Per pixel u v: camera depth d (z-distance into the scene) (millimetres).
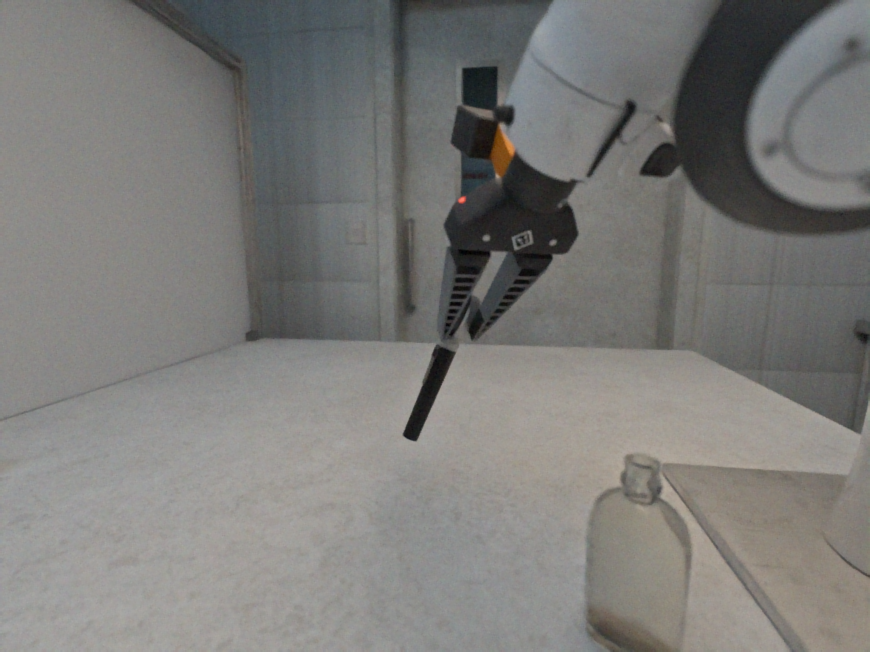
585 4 216
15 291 711
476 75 3497
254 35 1611
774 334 1519
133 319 938
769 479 482
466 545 392
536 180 294
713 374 962
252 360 1097
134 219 935
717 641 294
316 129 1632
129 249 924
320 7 1562
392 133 1588
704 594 335
